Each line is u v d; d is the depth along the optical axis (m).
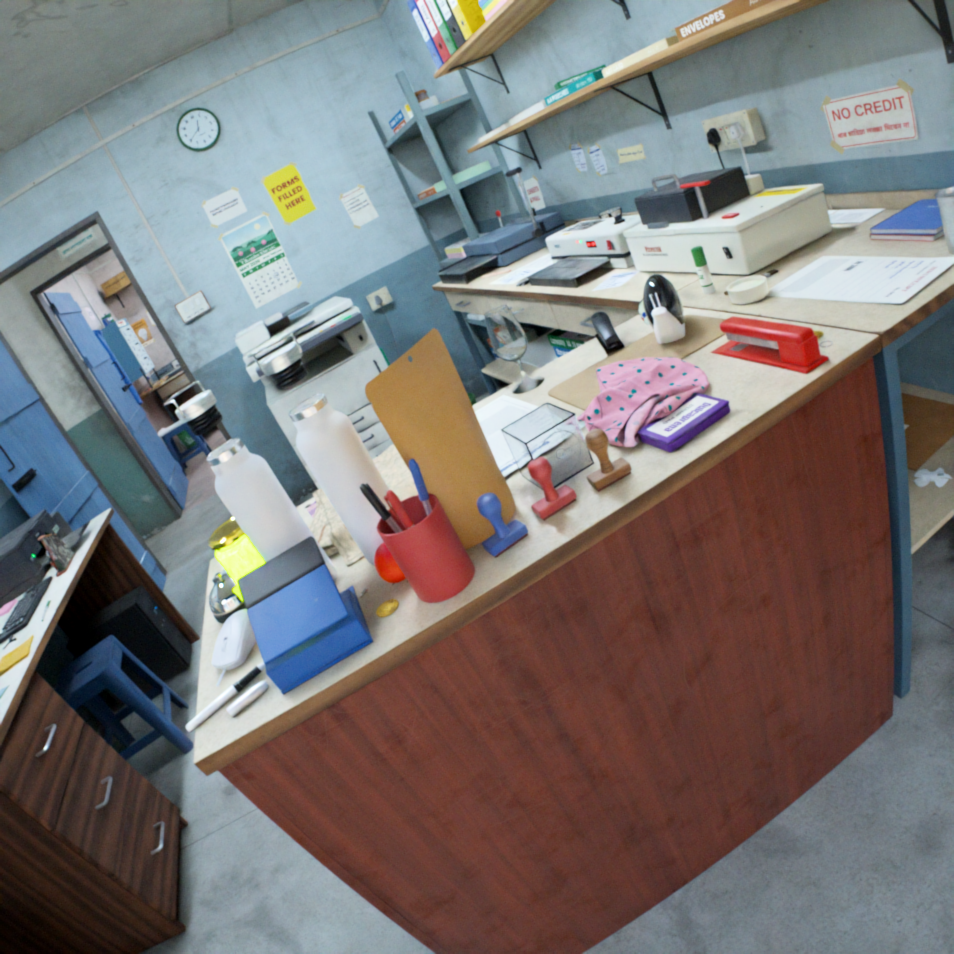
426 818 0.770
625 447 0.808
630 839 0.949
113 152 2.800
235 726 0.645
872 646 1.030
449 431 0.728
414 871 0.799
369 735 0.694
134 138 2.815
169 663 2.566
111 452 4.301
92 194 2.832
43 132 2.628
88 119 2.683
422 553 0.657
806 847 1.033
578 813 0.874
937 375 1.348
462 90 2.751
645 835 0.961
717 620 0.837
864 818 1.023
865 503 0.883
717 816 1.025
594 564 0.725
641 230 1.414
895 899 0.873
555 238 1.876
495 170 2.806
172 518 4.625
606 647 0.776
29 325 3.804
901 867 0.913
